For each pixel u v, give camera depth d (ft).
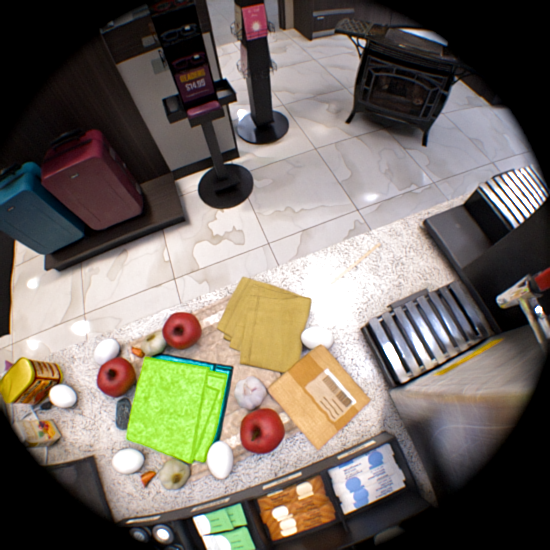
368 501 1.132
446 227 1.625
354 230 5.133
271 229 5.313
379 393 1.371
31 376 1.294
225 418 1.380
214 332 1.576
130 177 4.747
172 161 5.594
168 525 1.115
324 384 1.380
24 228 4.130
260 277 1.708
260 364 1.462
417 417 1.054
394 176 5.592
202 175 6.084
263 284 1.664
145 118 4.529
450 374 0.992
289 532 1.106
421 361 1.288
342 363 1.454
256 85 5.306
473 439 0.687
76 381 1.533
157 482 1.277
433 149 5.843
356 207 5.345
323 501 1.148
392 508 1.037
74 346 1.628
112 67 3.450
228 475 1.274
